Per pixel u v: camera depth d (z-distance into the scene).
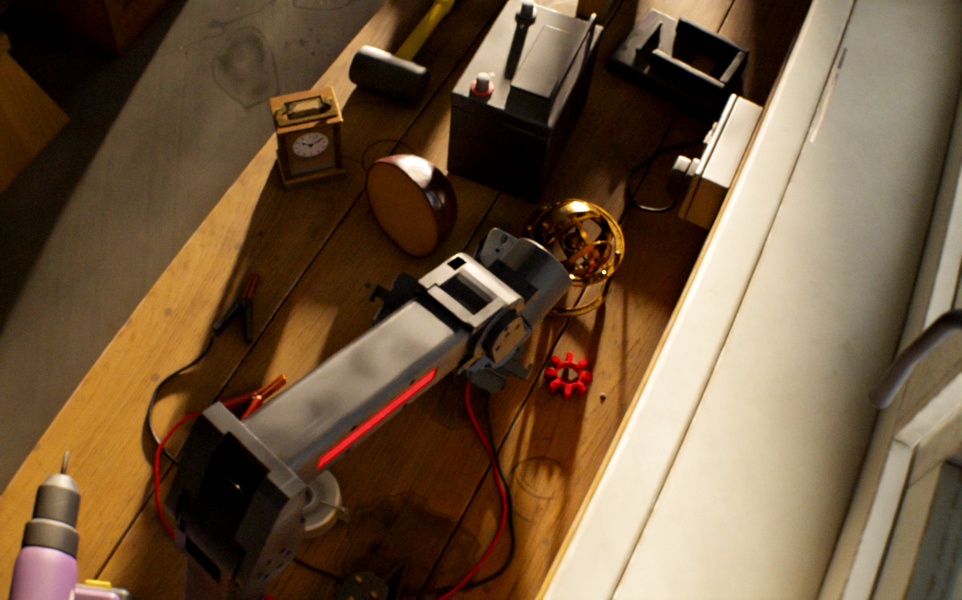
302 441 0.645
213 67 2.556
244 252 1.215
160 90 2.503
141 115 2.455
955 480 0.622
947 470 0.625
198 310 1.168
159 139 2.419
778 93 0.951
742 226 0.861
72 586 0.790
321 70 2.576
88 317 2.145
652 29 1.423
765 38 1.496
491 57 1.207
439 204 1.147
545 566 1.045
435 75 1.391
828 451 0.755
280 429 0.647
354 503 1.064
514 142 1.201
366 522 1.054
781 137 0.920
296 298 1.189
